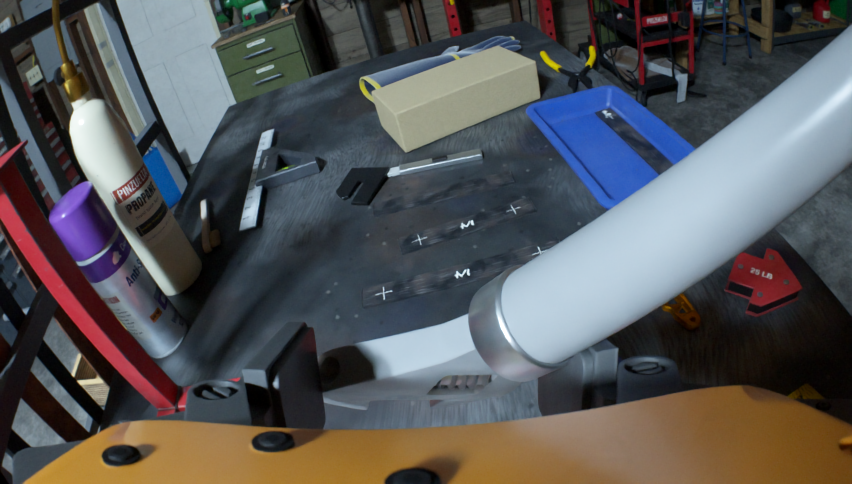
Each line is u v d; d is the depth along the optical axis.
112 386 0.399
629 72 2.312
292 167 0.672
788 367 0.281
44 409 0.314
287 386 0.090
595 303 0.080
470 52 0.918
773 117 0.057
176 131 2.932
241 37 2.185
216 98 2.881
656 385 0.072
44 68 2.295
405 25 2.788
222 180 0.739
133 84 0.679
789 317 0.316
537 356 0.092
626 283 0.075
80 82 0.377
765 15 2.612
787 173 0.055
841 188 1.550
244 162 0.774
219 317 0.470
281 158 0.725
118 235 0.380
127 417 0.363
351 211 0.584
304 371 0.105
